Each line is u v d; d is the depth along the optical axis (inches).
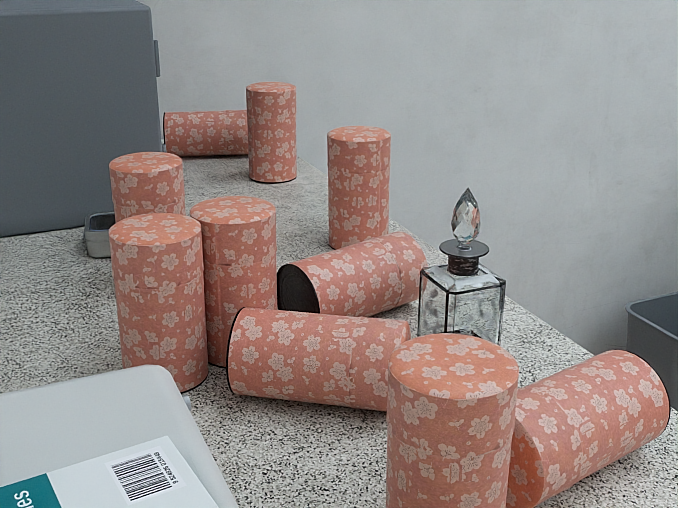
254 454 27.37
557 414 24.11
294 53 69.46
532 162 83.62
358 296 34.29
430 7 73.08
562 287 91.30
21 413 24.26
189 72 66.43
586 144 85.66
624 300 96.03
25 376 31.93
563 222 88.08
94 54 44.02
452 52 75.53
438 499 20.57
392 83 74.15
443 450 19.97
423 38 73.85
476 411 19.55
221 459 27.11
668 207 93.69
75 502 19.64
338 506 24.98
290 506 24.98
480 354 21.04
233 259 30.69
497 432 20.10
